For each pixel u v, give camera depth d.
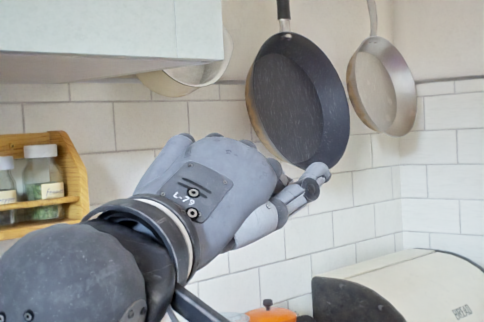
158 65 0.862
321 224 1.505
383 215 1.667
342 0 1.576
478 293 1.481
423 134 1.671
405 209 1.715
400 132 1.497
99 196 1.118
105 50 0.734
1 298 0.331
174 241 0.393
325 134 1.359
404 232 1.721
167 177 0.459
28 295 0.325
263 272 1.379
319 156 1.324
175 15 0.800
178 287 0.390
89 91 1.106
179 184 0.450
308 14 1.493
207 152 0.477
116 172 1.141
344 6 1.581
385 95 1.533
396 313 1.291
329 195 1.525
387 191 1.679
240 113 1.338
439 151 1.648
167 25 0.791
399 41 1.705
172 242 0.391
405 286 1.387
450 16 1.617
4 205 0.931
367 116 1.420
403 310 1.312
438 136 1.647
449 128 1.628
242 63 1.354
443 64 1.636
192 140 0.503
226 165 0.470
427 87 1.657
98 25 0.728
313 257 1.485
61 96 1.072
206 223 0.439
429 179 1.669
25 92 1.031
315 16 1.509
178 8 0.802
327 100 1.374
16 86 1.021
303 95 1.346
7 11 0.658
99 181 1.118
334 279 1.376
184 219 0.416
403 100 1.555
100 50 0.729
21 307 0.325
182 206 0.439
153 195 0.423
